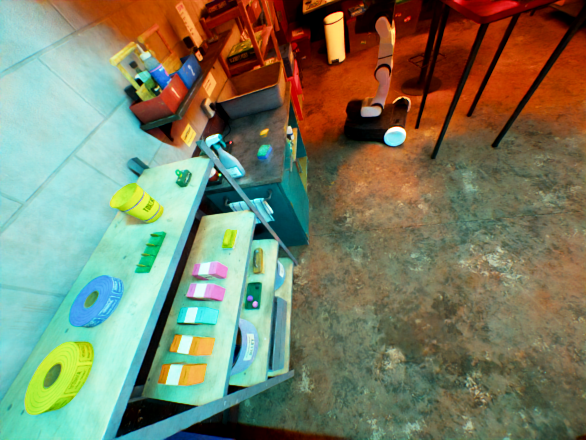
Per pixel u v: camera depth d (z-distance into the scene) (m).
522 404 0.995
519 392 1.017
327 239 1.779
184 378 0.635
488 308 1.221
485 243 1.408
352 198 1.930
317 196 2.069
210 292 0.771
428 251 1.487
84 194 0.661
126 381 0.393
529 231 1.369
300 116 2.841
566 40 1.152
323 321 1.445
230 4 1.356
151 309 0.460
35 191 0.557
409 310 1.331
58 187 0.603
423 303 1.329
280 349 1.228
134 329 0.444
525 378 1.036
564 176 1.487
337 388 1.230
